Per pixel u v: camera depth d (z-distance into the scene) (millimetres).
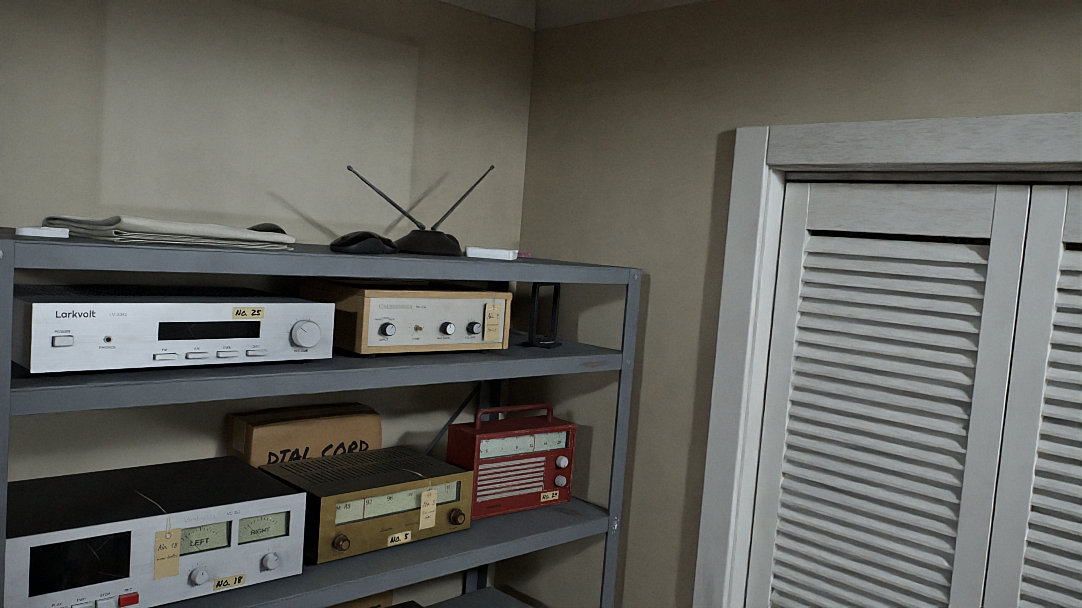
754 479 1783
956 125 1439
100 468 1582
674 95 1877
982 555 1467
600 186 2031
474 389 2164
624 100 1978
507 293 1661
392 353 1581
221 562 1311
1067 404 1392
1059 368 1397
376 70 1889
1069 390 1385
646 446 1930
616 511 1871
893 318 1582
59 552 1170
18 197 1446
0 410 1044
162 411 1648
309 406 1863
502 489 1798
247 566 1340
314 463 1648
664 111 1896
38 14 1438
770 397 1759
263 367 1332
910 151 1493
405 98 1948
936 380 1541
